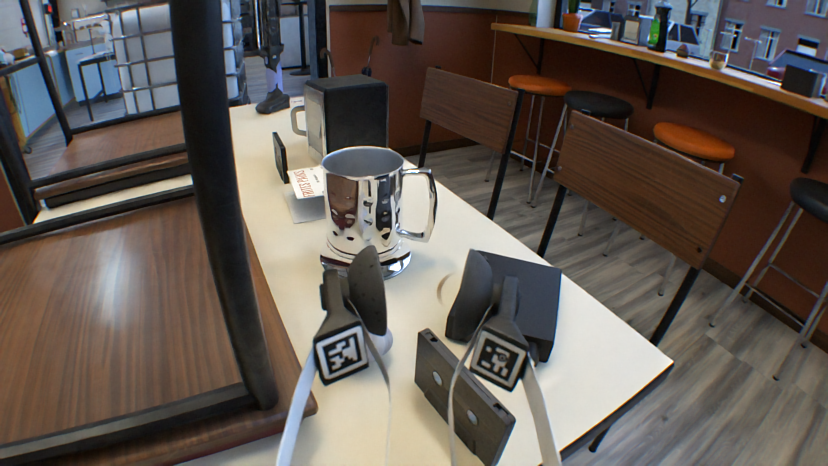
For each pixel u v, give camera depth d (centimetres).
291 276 45.8
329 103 63.9
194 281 38.1
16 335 29.5
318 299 42.5
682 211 62.7
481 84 106.4
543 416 11.8
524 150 254.3
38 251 41.6
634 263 174.6
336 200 41.5
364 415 30.6
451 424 11.8
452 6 238.6
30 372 26.2
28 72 338.8
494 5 252.4
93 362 28.2
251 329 22.3
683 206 62.4
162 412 23.1
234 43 292.6
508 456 27.2
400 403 31.6
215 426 24.7
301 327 38.9
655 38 151.4
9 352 27.6
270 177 69.2
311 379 13.9
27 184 55.7
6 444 18.8
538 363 35.0
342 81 68.0
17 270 38.0
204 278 38.6
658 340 70.7
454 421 28.6
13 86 301.1
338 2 208.3
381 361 14.0
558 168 88.8
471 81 109.6
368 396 32.2
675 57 140.3
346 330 14.3
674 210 64.1
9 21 487.6
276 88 104.7
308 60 626.5
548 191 238.5
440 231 54.5
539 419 12.2
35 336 29.7
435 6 233.6
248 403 25.4
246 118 102.6
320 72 223.7
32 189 56.6
